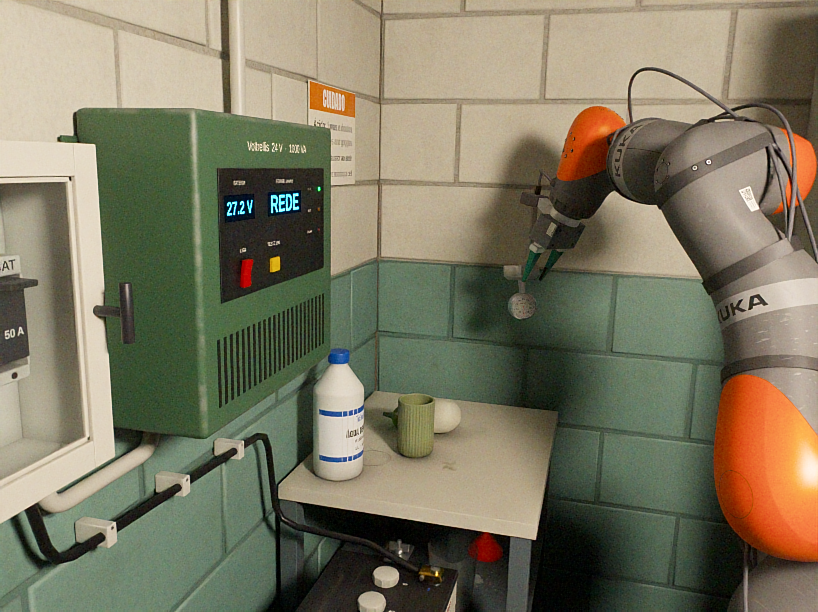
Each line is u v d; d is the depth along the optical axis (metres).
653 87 1.580
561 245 1.411
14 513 0.569
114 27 0.810
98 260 0.641
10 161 0.538
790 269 0.849
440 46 1.689
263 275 0.875
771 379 0.813
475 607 1.447
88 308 0.634
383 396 1.795
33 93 0.698
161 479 0.941
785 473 0.764
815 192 1.409
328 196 1.067
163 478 0.940
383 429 1.573
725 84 1.544
